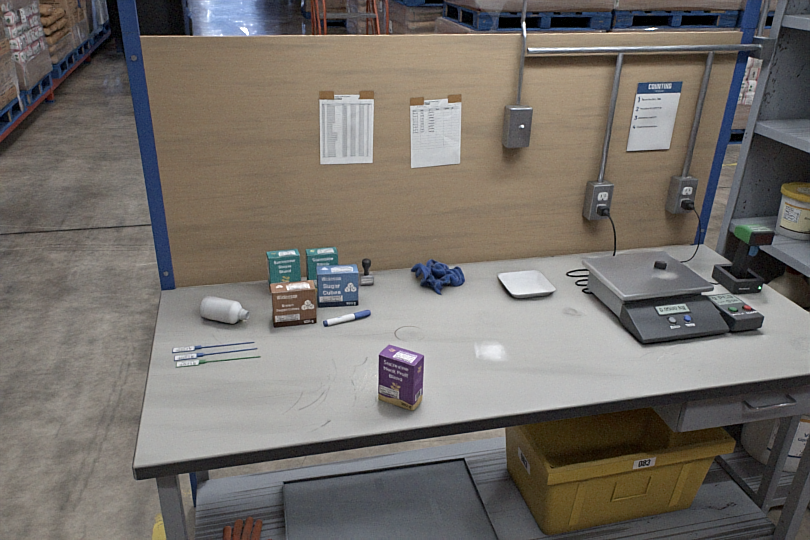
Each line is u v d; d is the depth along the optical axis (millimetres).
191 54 1733
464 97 1952
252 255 2010
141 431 1431
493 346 1759
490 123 2006
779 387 1679
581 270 2168
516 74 1959
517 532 2072
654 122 2129
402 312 1905
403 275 2111
